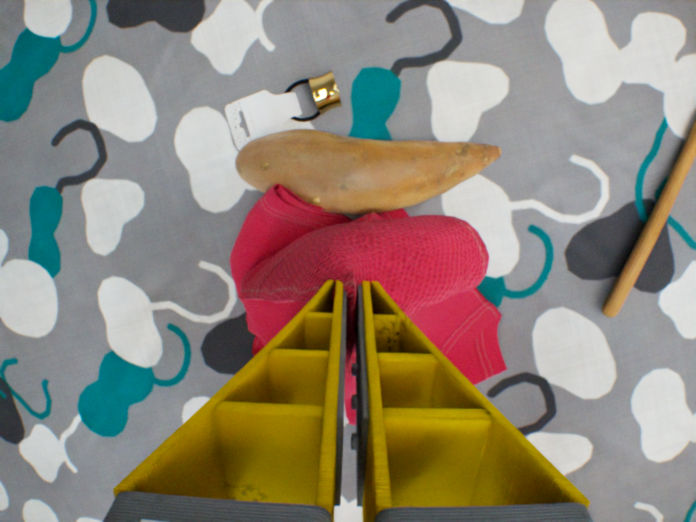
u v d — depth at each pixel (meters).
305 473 0.060
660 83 0.289
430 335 0.310
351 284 0.095
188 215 0.334
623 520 0.328
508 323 0.320
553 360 0.319
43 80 0.334
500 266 0.316
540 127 0.302
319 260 0.113
